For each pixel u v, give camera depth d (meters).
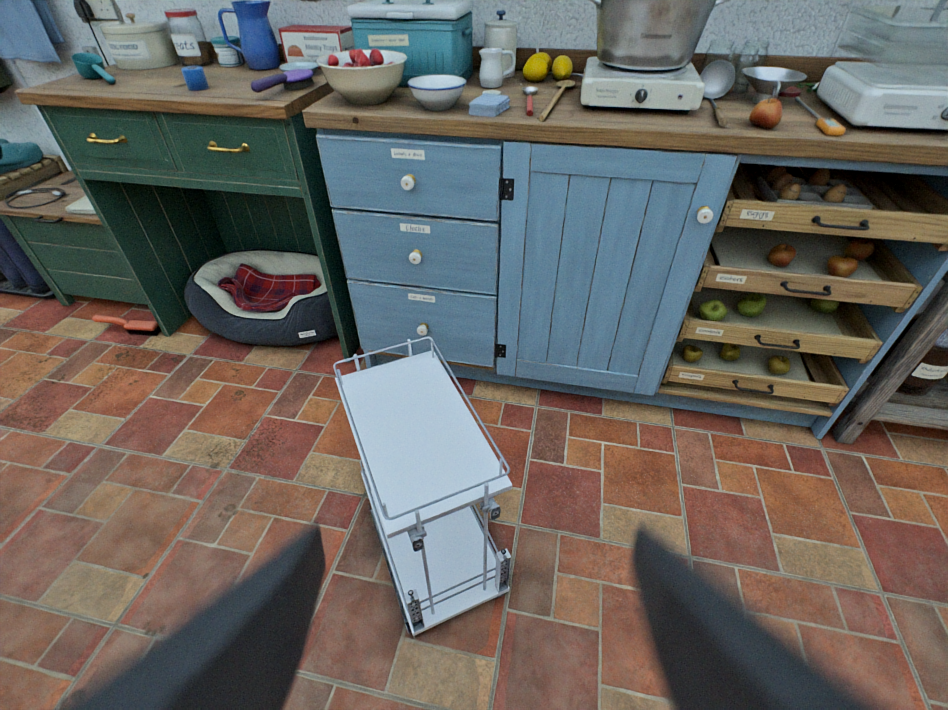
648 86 1.078
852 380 1.388
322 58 1.187
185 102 1.250
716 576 1.211
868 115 0.991
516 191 1.191
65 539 1.298
